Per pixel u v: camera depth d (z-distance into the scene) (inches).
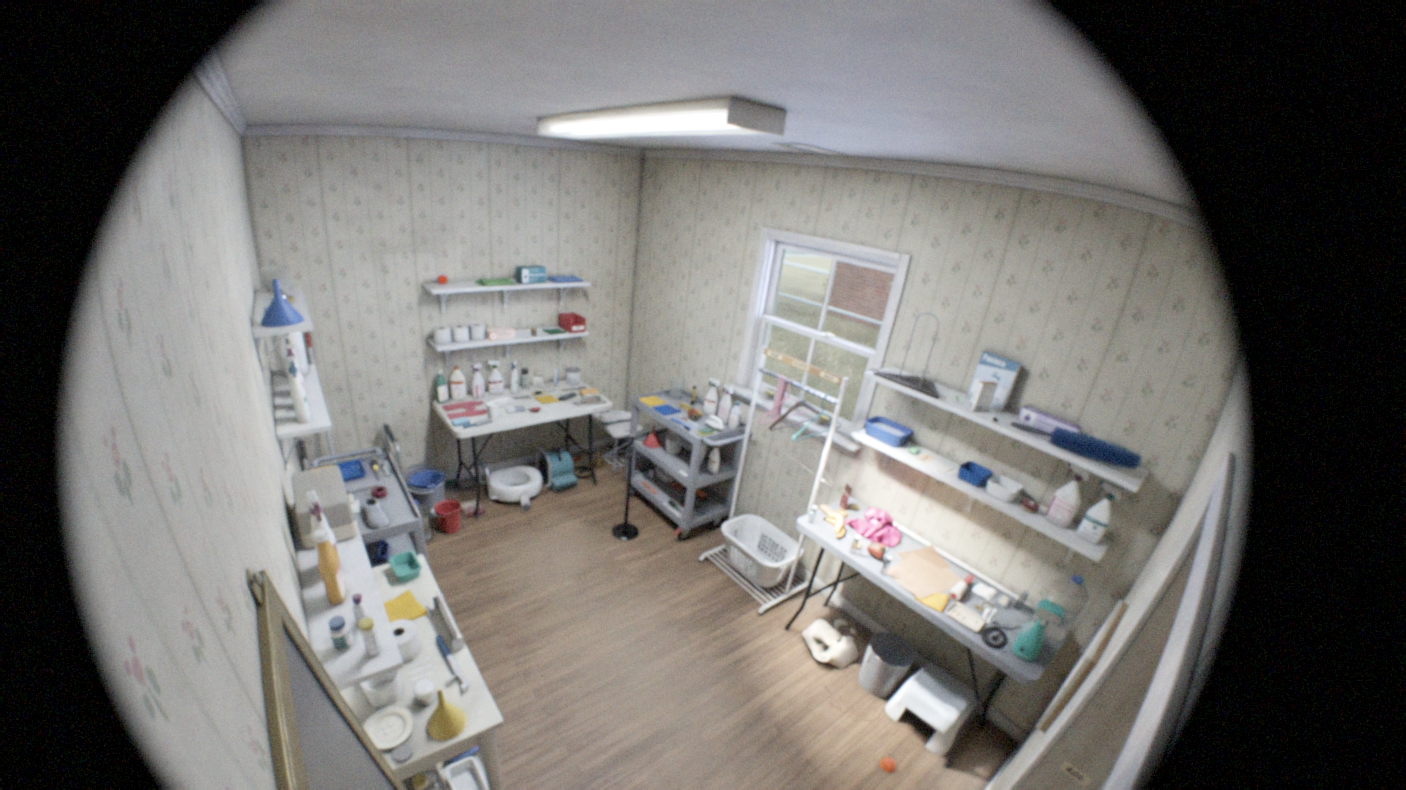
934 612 85.82
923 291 95.30
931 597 88.90
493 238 138.85
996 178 79.50
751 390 139.08
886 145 74.53
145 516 13.59
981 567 96.66
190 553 17.53
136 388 14.94
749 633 118.08
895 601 114.62
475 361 151.02
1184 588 25.12
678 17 27.92
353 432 138.70
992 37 22.41
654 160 149.75
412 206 123.56
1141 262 65.71
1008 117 39.88
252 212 103.87
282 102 65.59
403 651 65.27
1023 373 83.84
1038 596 88.34
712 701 101.24
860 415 112.14
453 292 138.88
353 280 122.93
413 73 48.54
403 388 141.96
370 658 48.55
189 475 20.03
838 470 120.45
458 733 58.36
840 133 69.40
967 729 97.70
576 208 148.77
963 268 88.23
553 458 162.99
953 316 91.72
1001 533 92.29
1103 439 75.44
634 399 149.61
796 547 130.07
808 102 49.99
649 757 89.64
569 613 118.83
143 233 17.47
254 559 31.11
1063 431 73.74
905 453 98.90
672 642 113.90
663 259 156.34
